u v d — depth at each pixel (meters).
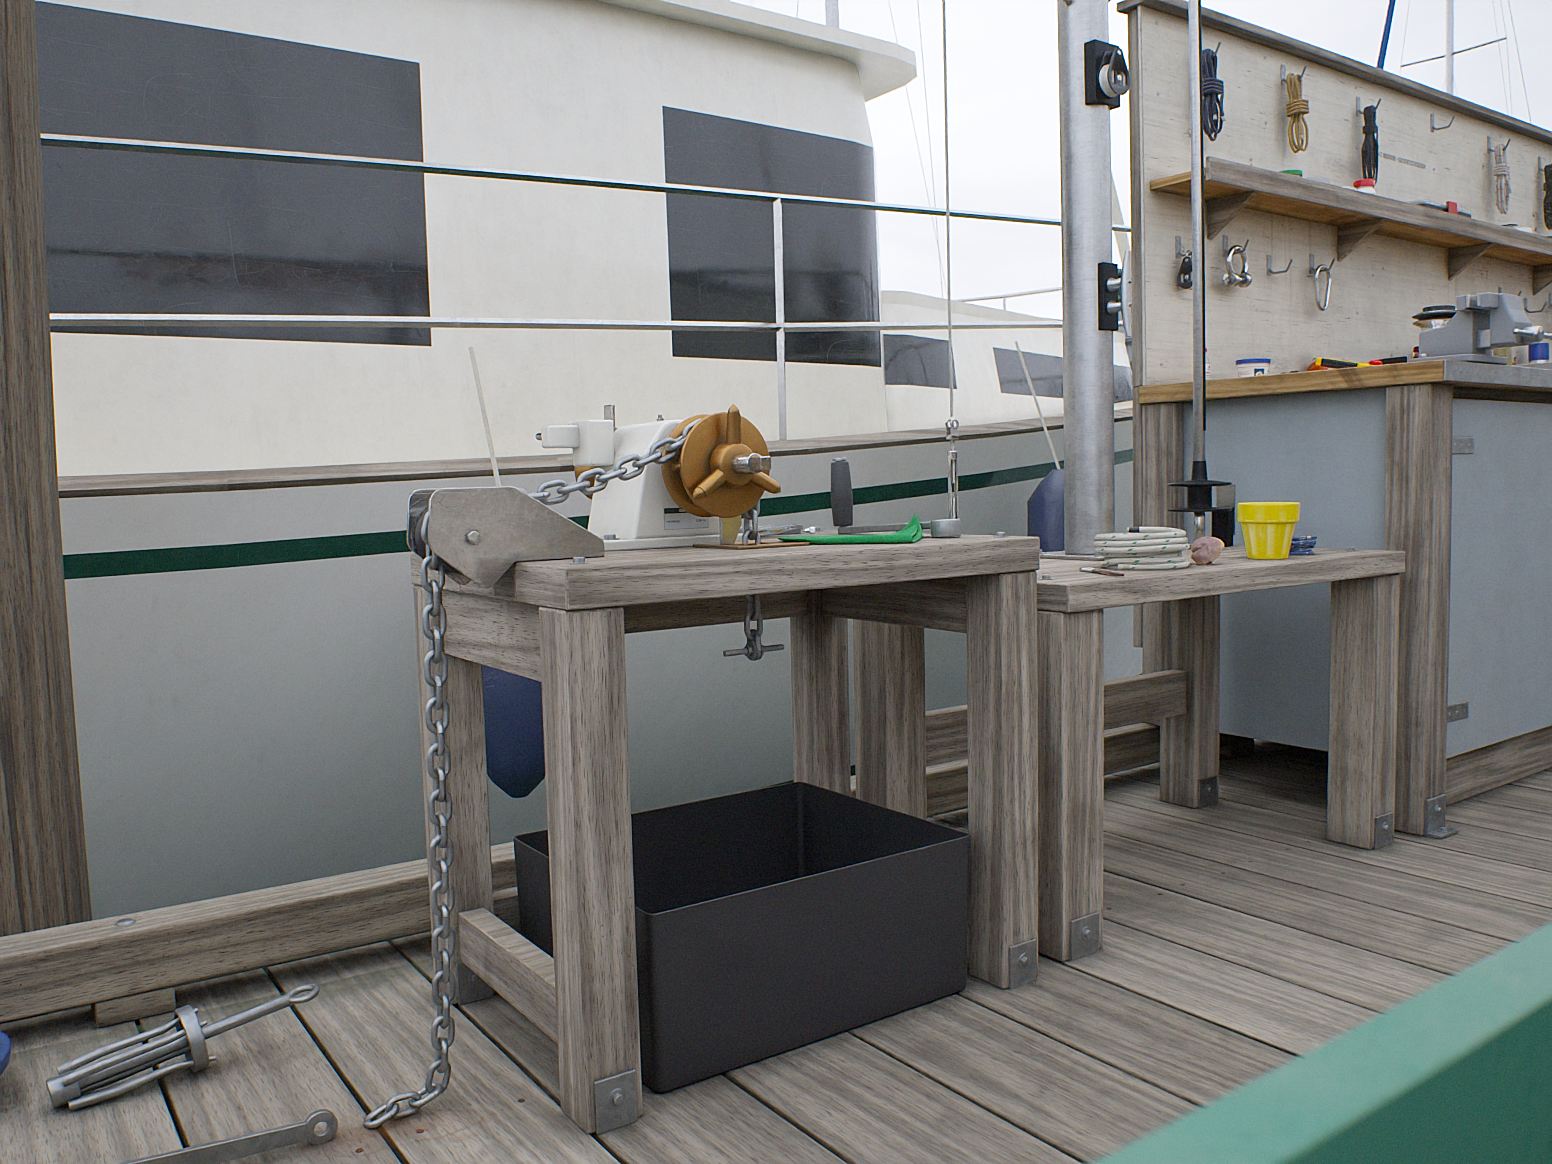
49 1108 1.382
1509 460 2.460
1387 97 3.287
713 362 3.888
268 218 3.072
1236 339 2.941
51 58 2.763
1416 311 3.418
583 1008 1.307
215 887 2.916
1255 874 2.122
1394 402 2.293
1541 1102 0.227
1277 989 1.641
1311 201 2.825
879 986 1.582
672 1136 1.314
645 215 3.721
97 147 2.373
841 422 4.202
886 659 2.051
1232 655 2.667
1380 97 3.267
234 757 2.750
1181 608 2.545
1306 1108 0.193
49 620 1.694
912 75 4.376
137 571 2.446
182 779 2.703
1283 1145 0.182
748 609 1.603
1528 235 3.462
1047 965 1.754
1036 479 4.115
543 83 3.503
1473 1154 0.211
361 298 3.222
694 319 3.840
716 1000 1.437
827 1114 1.353
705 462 1.516
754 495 1.559
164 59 2.908
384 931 1.811
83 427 2.839
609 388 3.670
